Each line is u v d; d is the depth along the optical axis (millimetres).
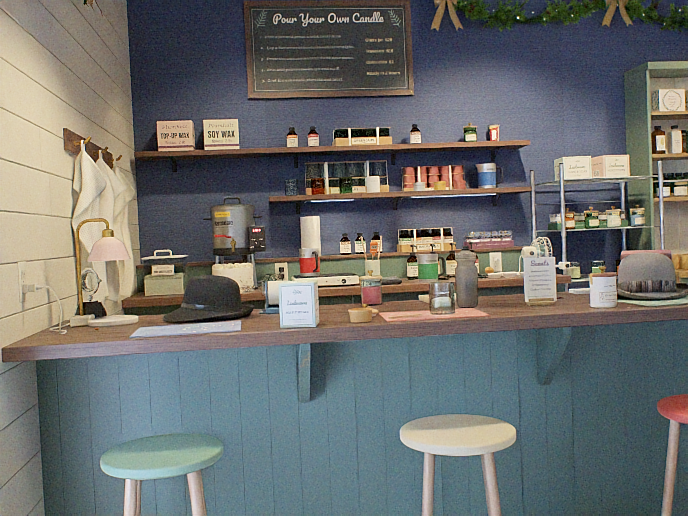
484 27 4259
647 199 4172
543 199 4330
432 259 3669
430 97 4231
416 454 2257
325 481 2224
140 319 2354
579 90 4340
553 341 2160
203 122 4076
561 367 2307
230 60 4085
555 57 4317
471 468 2280
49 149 2358
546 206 4334
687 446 2367
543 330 2233
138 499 1891
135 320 2259
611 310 2037
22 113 2099
